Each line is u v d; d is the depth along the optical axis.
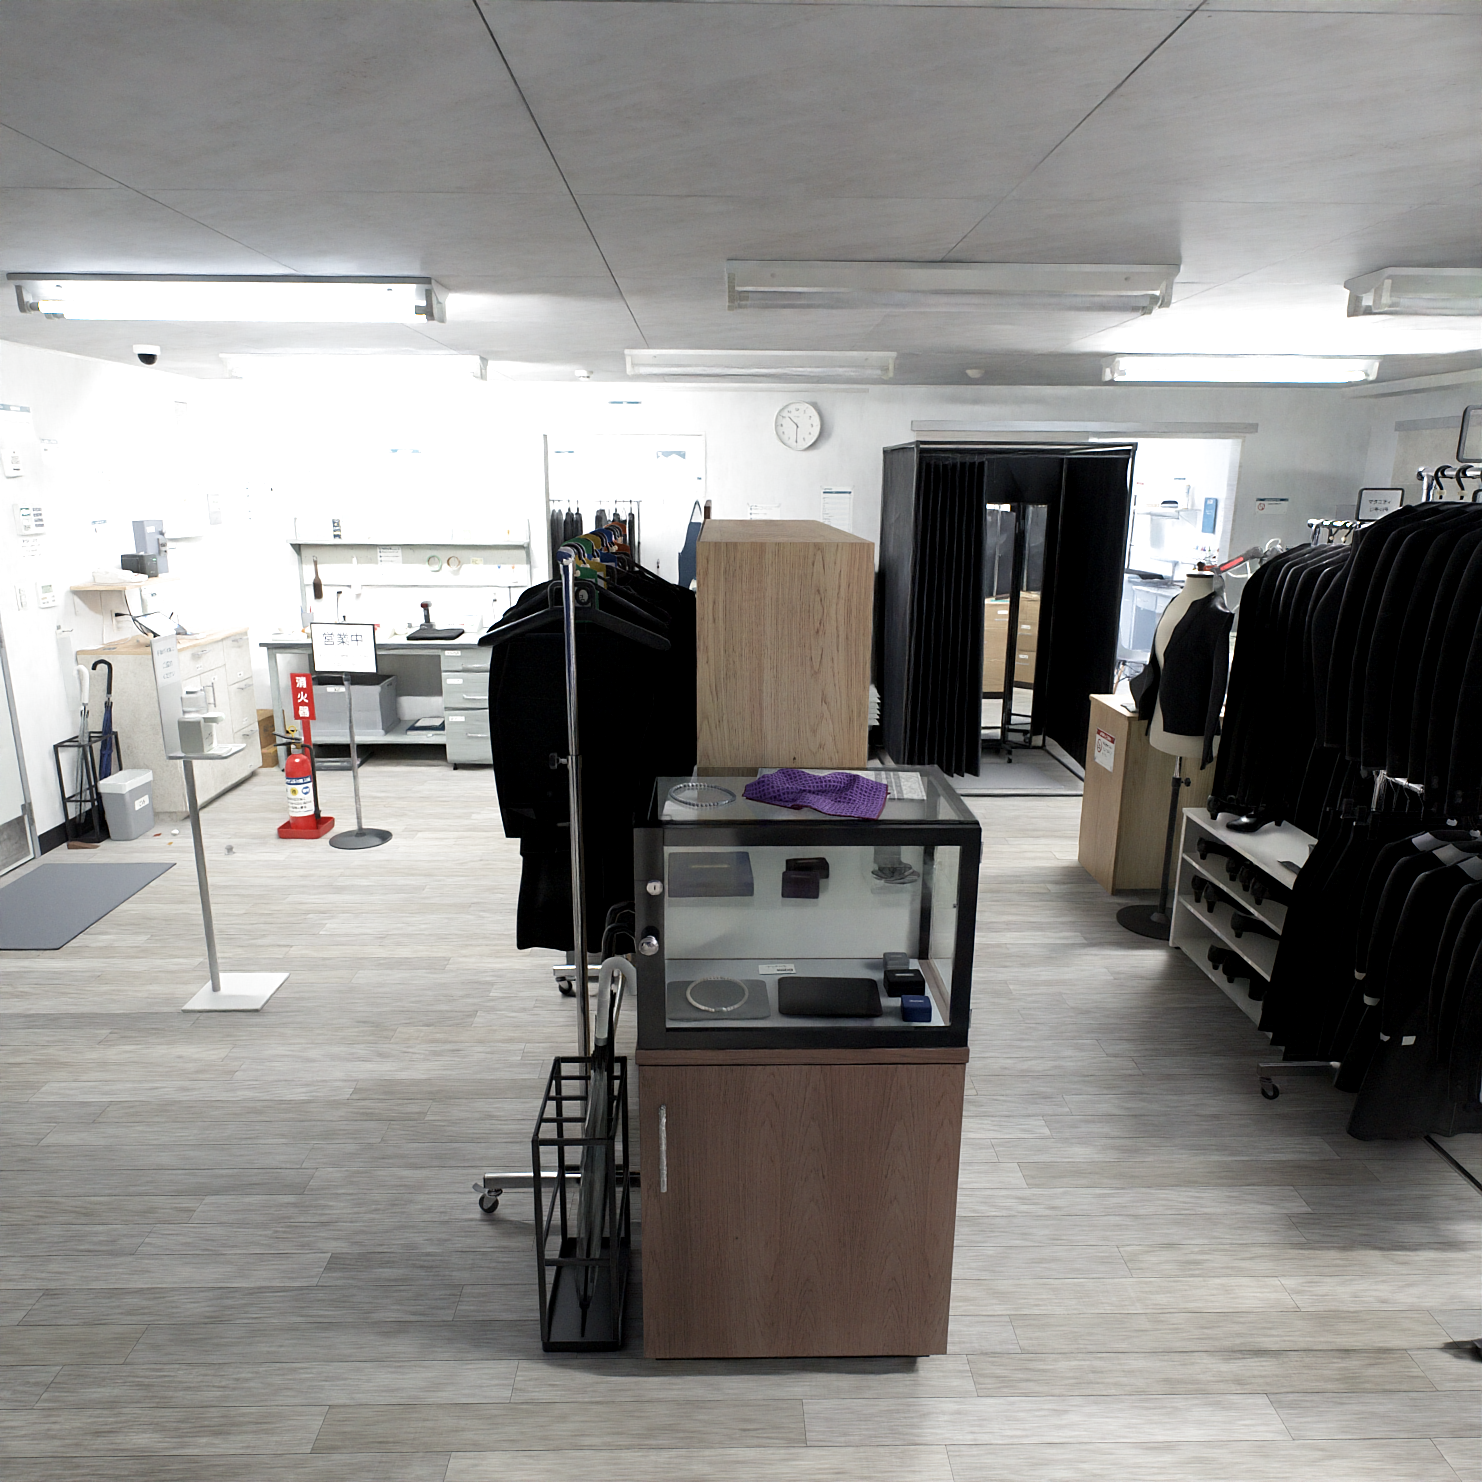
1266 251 2.778
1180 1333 2.234
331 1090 3.103
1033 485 6.694
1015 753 7.015
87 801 5.124
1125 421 6.735
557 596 2.503
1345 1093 3.119
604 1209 2.304
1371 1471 1.924
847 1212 2.009
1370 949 2.583
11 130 1.868
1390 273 2.962
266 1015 3.534
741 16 1.392
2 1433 1.984
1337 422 6.764
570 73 1.591
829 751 2.230
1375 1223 2.571
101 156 2.016
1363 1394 2.087
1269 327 4.124
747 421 6.687
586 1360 2.157
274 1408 2.041
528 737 2.393
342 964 3.909
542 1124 2.946
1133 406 6.713
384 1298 2.317
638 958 1.867
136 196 2.302
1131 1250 2.475
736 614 2.154
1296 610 3.852
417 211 2.416
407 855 5.045
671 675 2.541
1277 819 3.713
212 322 4.160
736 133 1.861
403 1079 3.163
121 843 5.187
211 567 6.709
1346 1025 2.709
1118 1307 2.304
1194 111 1.737
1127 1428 2.009
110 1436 1.979
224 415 6.612
